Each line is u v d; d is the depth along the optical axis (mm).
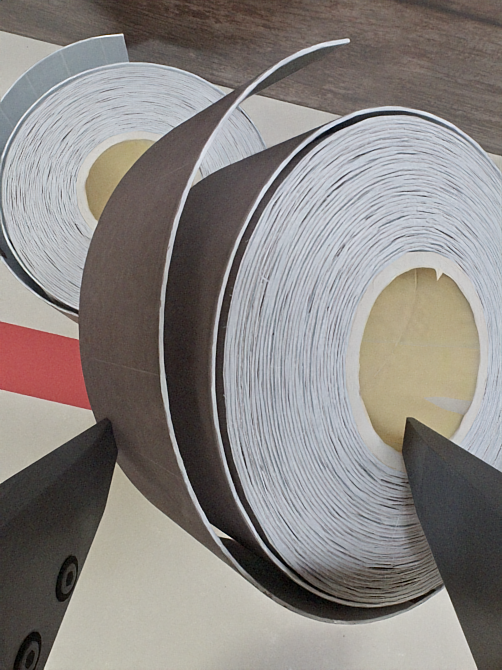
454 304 143
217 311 96
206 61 276
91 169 230
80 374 262
